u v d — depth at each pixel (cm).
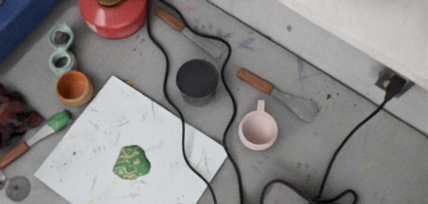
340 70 101.5
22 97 103.4
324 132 99.9
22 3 100.1
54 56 103.8
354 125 100.4
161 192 94.0
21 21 102.2
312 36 97.0
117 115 100.4
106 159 96.7
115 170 95.1
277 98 102.9
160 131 99.0
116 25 104.1
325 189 95.2
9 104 96.0
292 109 101.0
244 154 98.2
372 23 49.9
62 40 103.8
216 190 95.3
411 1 50.9
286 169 96.9
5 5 99.9
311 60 106.3
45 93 103.7
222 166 97.2
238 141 99.2
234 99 102.2
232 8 109.6
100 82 104.7
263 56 106.9
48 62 106.7
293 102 101.6
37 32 109.7
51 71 105.8
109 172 95.6
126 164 95.1
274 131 97.6
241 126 94.2
